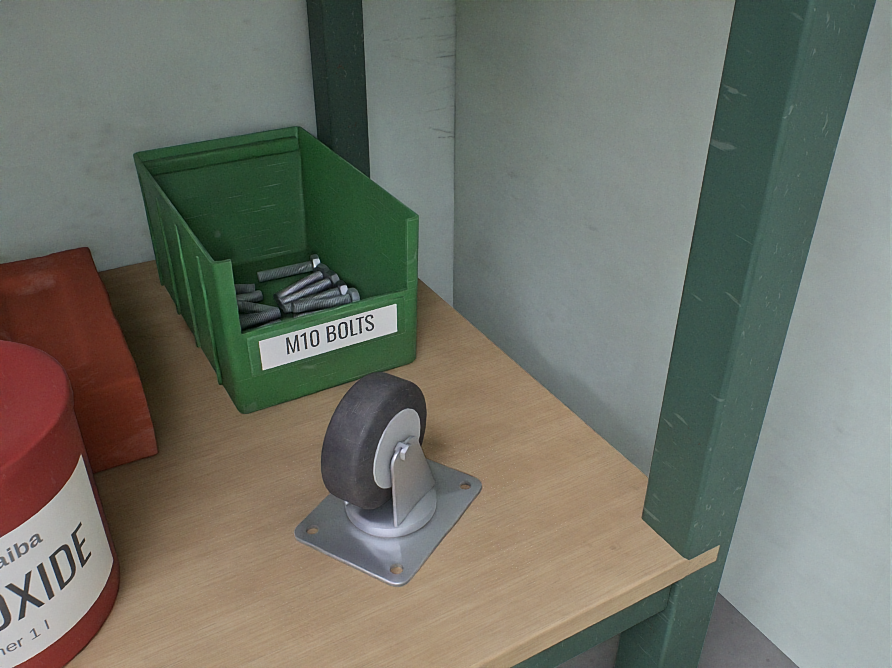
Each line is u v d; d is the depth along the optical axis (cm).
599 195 72.4
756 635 68.7
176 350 65.9
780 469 62.2
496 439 56.6
